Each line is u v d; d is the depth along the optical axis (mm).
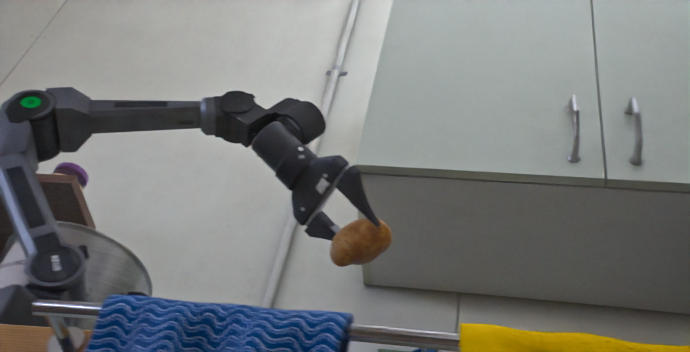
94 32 2326
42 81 2165
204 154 1903
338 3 2352
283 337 663
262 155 1168
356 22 2272
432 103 1484
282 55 2180
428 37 1641
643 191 1313
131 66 2190
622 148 1358
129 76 2157
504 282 1507
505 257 1463
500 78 1523
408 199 1409
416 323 1506
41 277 927
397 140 1415
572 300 1508
